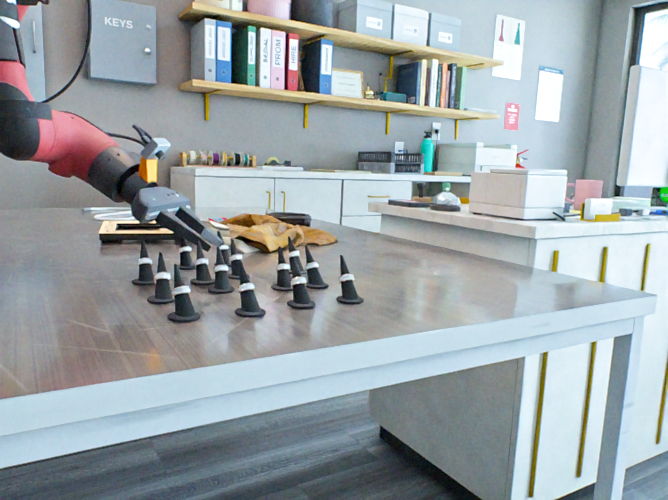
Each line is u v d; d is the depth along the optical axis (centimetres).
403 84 341.7
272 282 84.3
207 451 168.0
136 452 165.9
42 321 60.3
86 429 45.5
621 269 139.4
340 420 191.8
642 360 151.8
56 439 44.4
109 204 272.2
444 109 341.5
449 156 360.7
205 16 267.9
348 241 132.6
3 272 83.9
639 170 161.8
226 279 78.0
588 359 138.1
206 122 290.8
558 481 139.6
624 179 160.1
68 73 254.0
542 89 420.1
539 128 425.8
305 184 276.7
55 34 249.0
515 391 127.9
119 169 87.2
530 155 425.3
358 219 296.9
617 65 433.5
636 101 156.2
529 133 420.9
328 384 57.4
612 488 90.2
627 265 140.6
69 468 156.1
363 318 66.4
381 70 342.5
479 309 72.9
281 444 173.9
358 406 203.5
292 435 179.9
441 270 99.7
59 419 43.3
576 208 173.9
